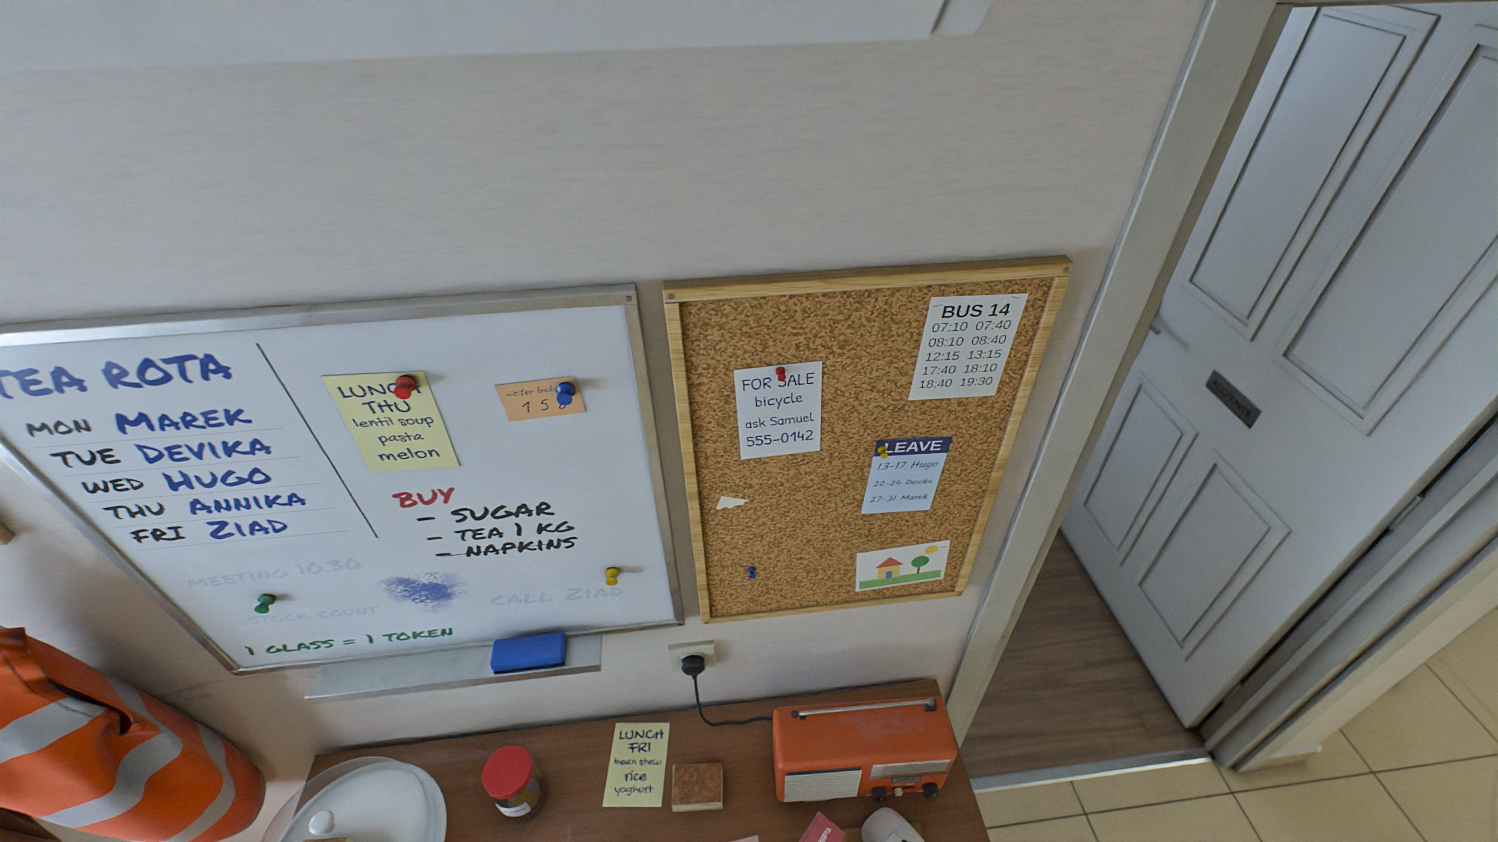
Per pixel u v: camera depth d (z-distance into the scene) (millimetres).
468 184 621
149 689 1081
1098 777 2015
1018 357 821
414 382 731
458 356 725
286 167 592
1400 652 1605
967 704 1468
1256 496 1747
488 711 1259
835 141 636
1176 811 1945
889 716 1141
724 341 752
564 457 841
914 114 629
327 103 563
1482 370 1229
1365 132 1382
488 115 584
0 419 707
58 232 604
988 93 624
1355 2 665
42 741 889
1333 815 1935
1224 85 634
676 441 865
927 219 702
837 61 590
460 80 564
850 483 936
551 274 690
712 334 744
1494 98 1166
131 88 539
